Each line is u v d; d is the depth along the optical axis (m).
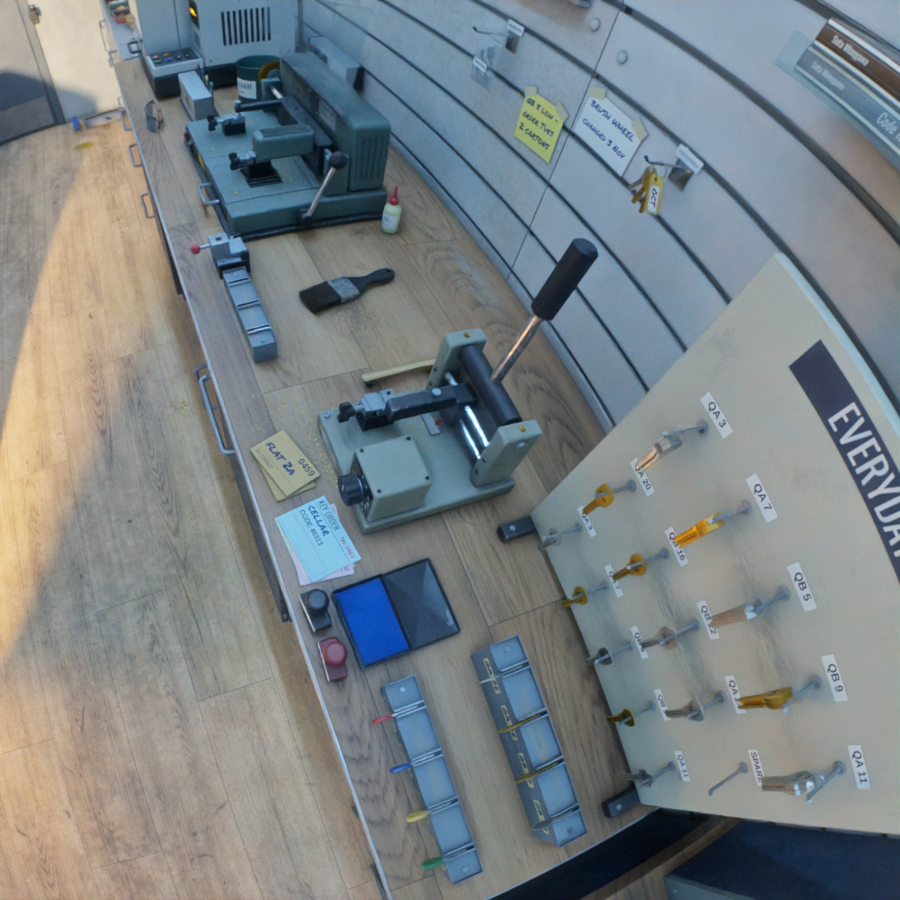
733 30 0.251
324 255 0.841
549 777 0.547
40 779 1.436
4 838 1.381
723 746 0.420
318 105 0.745
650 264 0.526
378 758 0.621
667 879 0.601
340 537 0.690
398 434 0.704
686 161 0.391
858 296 0.288
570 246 0.390
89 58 2.067
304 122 0.776
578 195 0.580
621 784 0.612
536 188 0.650
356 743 0.625
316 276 0.825
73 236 2.057
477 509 0.710
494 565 0.689
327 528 0.693
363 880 1.387
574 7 0.383
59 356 1.844
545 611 0.673
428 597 0.672
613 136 0.463
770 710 0.352
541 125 0.562
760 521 0.324
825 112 0.228
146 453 1.725
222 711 1.508
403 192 0.909
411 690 0.609
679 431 0.349
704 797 0.458
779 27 0.215
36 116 2.302
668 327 0.556
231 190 0.817
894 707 0.228
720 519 0.330
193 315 0.796
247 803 1.441
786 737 0.337
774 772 0.354
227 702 1.516
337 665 0.586
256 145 0.735
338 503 0.707
